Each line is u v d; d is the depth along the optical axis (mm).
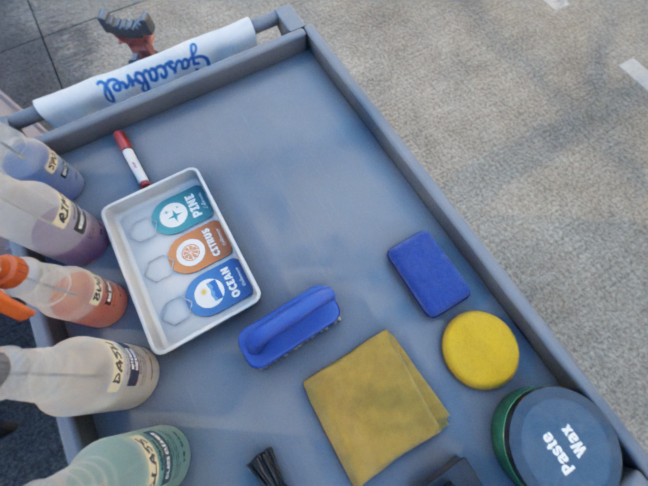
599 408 483
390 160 674
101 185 654
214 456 498
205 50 738
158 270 592
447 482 454
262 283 587
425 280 558
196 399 524
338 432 487
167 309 569
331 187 653
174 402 523
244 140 690
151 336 531
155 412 518
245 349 514
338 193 648
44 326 524
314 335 530
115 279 590
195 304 568
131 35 1214
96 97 703
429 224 626
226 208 637
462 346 528
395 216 631
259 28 766
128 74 703
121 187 653
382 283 587
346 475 489
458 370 517
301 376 535
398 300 577
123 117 683
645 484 451
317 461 495
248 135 695
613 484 434
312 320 529
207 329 532
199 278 584
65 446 468
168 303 573
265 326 475
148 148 684
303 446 502
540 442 450
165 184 630
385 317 567
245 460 496
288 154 679
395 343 541
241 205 639
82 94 687
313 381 517
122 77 702
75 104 690
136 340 555
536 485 434
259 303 575
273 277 591
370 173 663
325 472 491
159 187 628
